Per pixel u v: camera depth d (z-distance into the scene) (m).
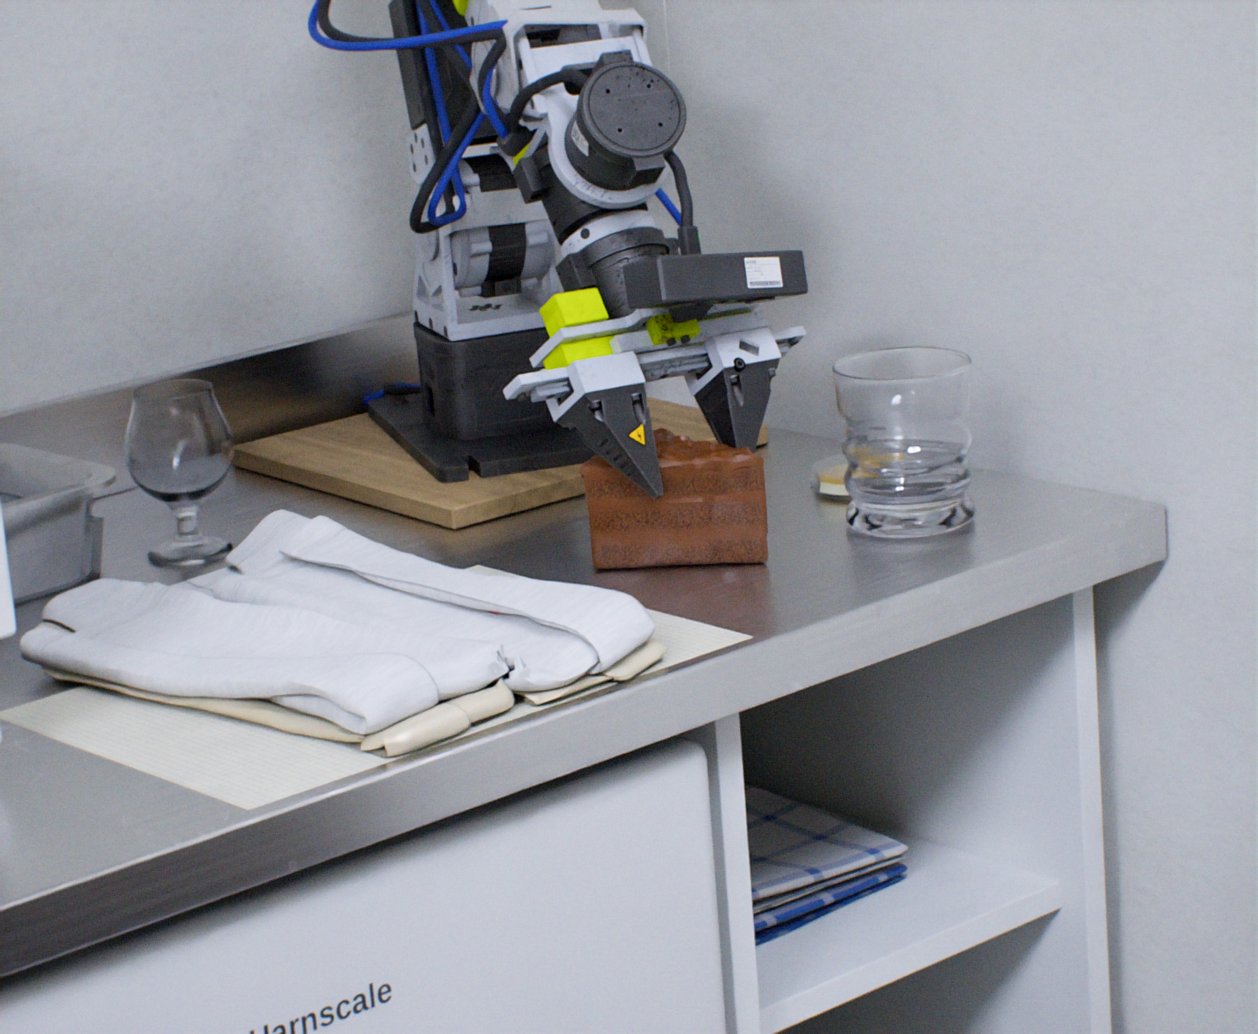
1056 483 2.224
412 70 2.305
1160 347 2.143
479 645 1.872
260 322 2.443
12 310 2.313
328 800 1.775
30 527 2.122
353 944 1.830
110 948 1.743
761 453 2.346
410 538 2.210
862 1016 2.417
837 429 2.373
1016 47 2.175
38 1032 1.711
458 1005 1.883
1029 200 2.196
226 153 2.403
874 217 2.301
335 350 2.468
